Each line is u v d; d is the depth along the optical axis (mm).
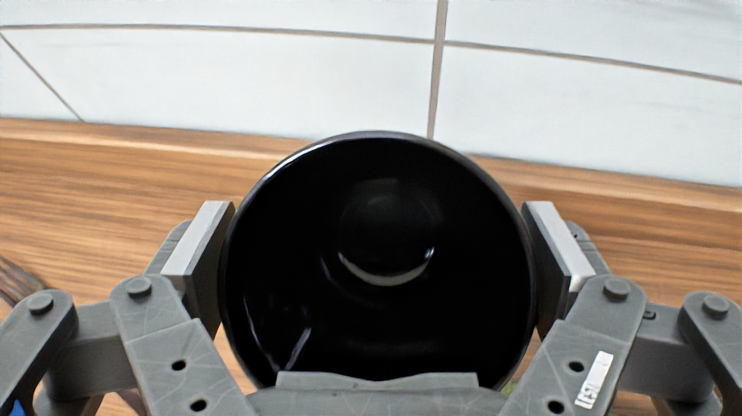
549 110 227
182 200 334
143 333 88
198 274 111
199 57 225
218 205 134
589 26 175
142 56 229
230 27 204
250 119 271
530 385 71
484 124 246
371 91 234
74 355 94
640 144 240
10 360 81
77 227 332
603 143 244
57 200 340
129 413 289
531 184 262
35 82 259
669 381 96
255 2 189
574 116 228
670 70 188
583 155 258
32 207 339
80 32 215
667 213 268
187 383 71
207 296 117
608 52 186
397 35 196
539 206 132
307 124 269
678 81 193
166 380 72
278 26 200
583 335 80
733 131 216
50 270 322
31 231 333
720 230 277
